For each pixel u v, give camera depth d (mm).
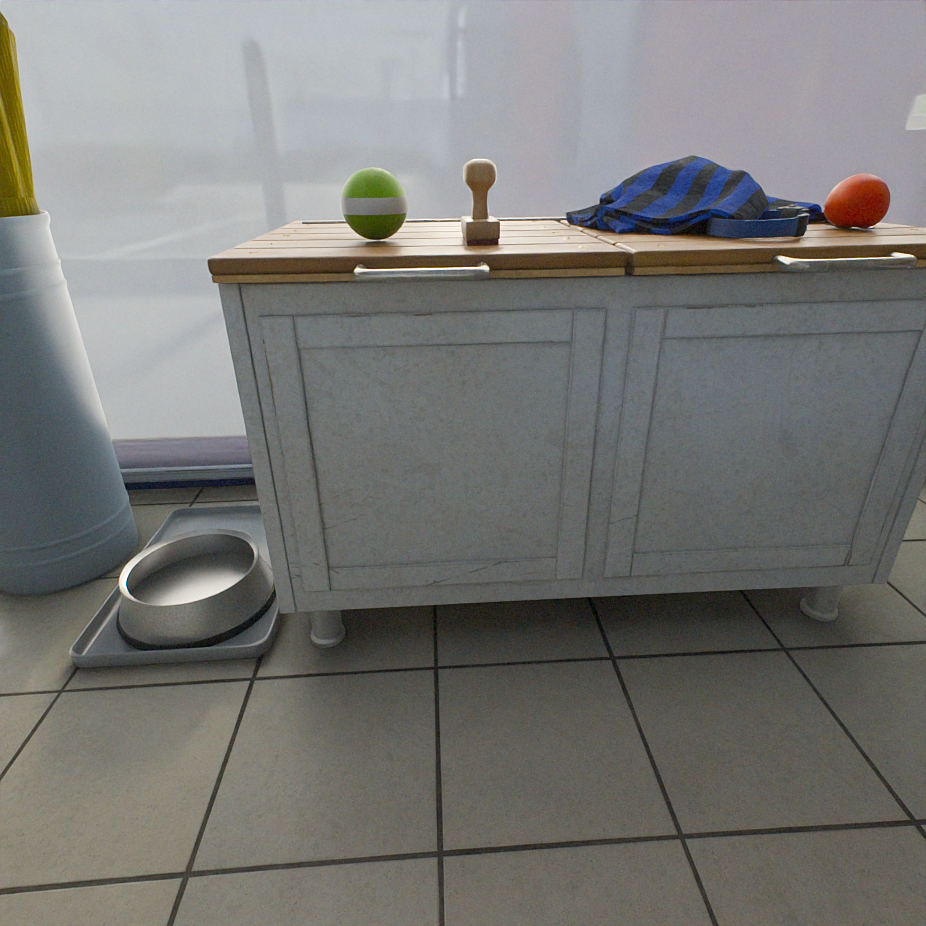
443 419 577
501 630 740
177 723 622
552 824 524
